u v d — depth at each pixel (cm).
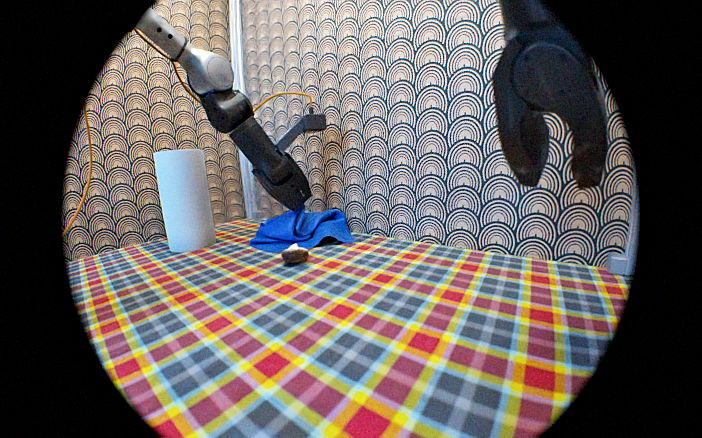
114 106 54.9
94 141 52.2
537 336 23.2
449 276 38.2
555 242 39.9
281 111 73.4
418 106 49.6
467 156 46.1
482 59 40.9
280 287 37.4
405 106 51.2
